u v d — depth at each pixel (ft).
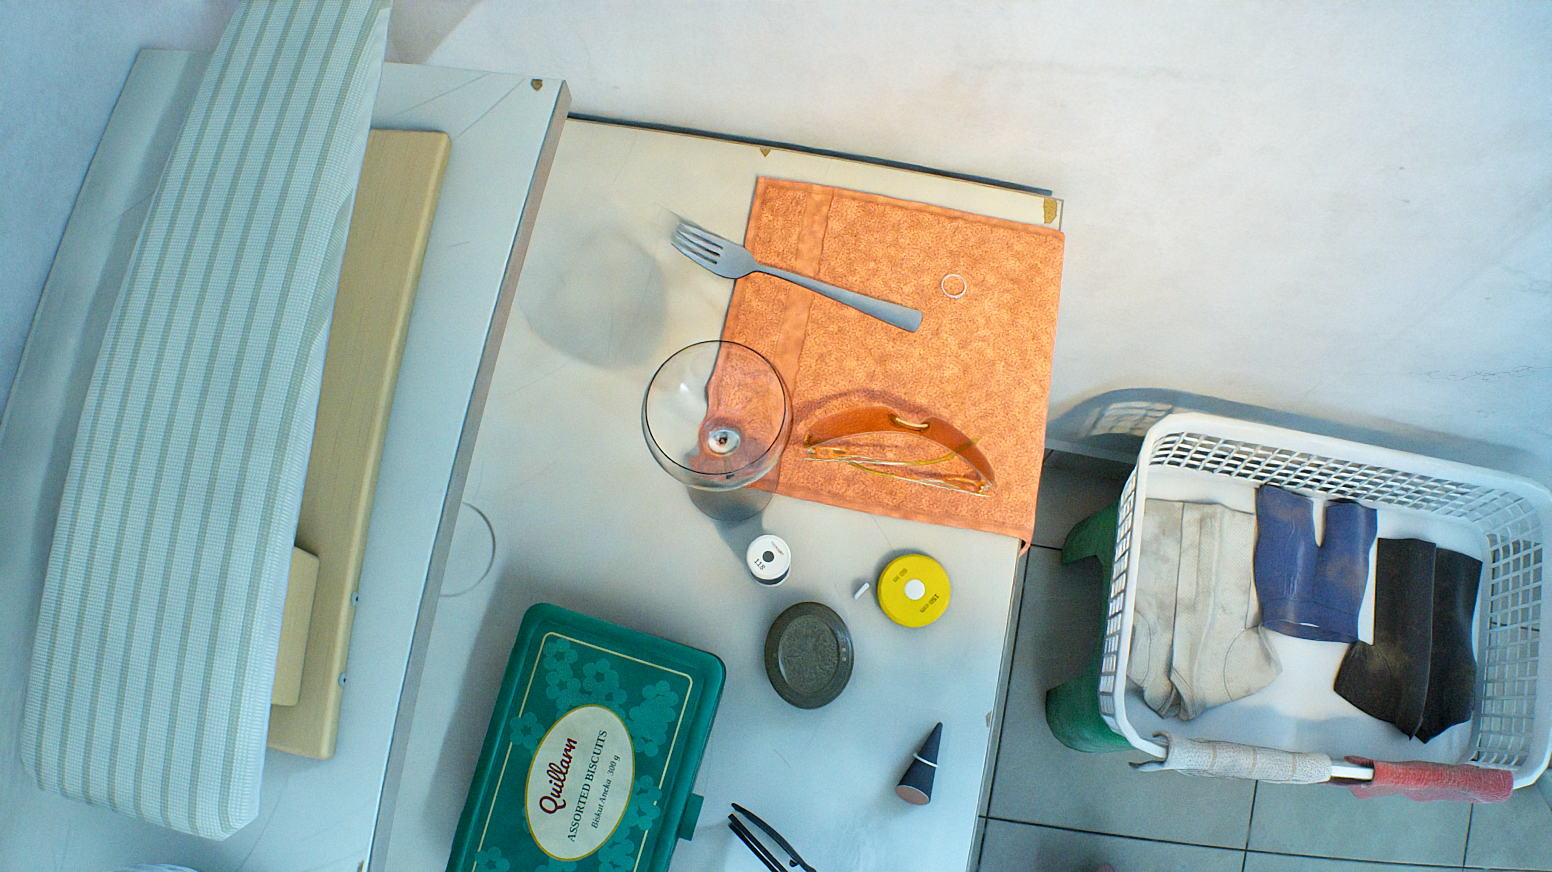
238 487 1.245
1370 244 2.978
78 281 1.677
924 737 2.699
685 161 3.050
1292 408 4.318
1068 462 5.504
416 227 1.658
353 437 1.579
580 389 2.892
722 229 3.003
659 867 2.422
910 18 2.474
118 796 1.157
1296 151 2.640
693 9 2.578
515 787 2.459
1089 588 5.501
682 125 3.128
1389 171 2.609
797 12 2.527
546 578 2.776
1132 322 3.859
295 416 1.282
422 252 1.670
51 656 1.190
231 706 1.188
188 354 1.283
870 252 2.978
